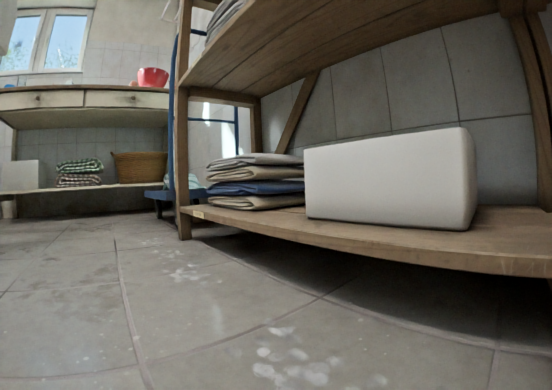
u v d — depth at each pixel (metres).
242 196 0.684
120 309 0.339
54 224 1.181
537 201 0.279
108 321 0.296
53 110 1.248
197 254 0.695
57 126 1.601
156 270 0.547
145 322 0.312
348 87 0.719
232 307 0.377
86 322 0.278
